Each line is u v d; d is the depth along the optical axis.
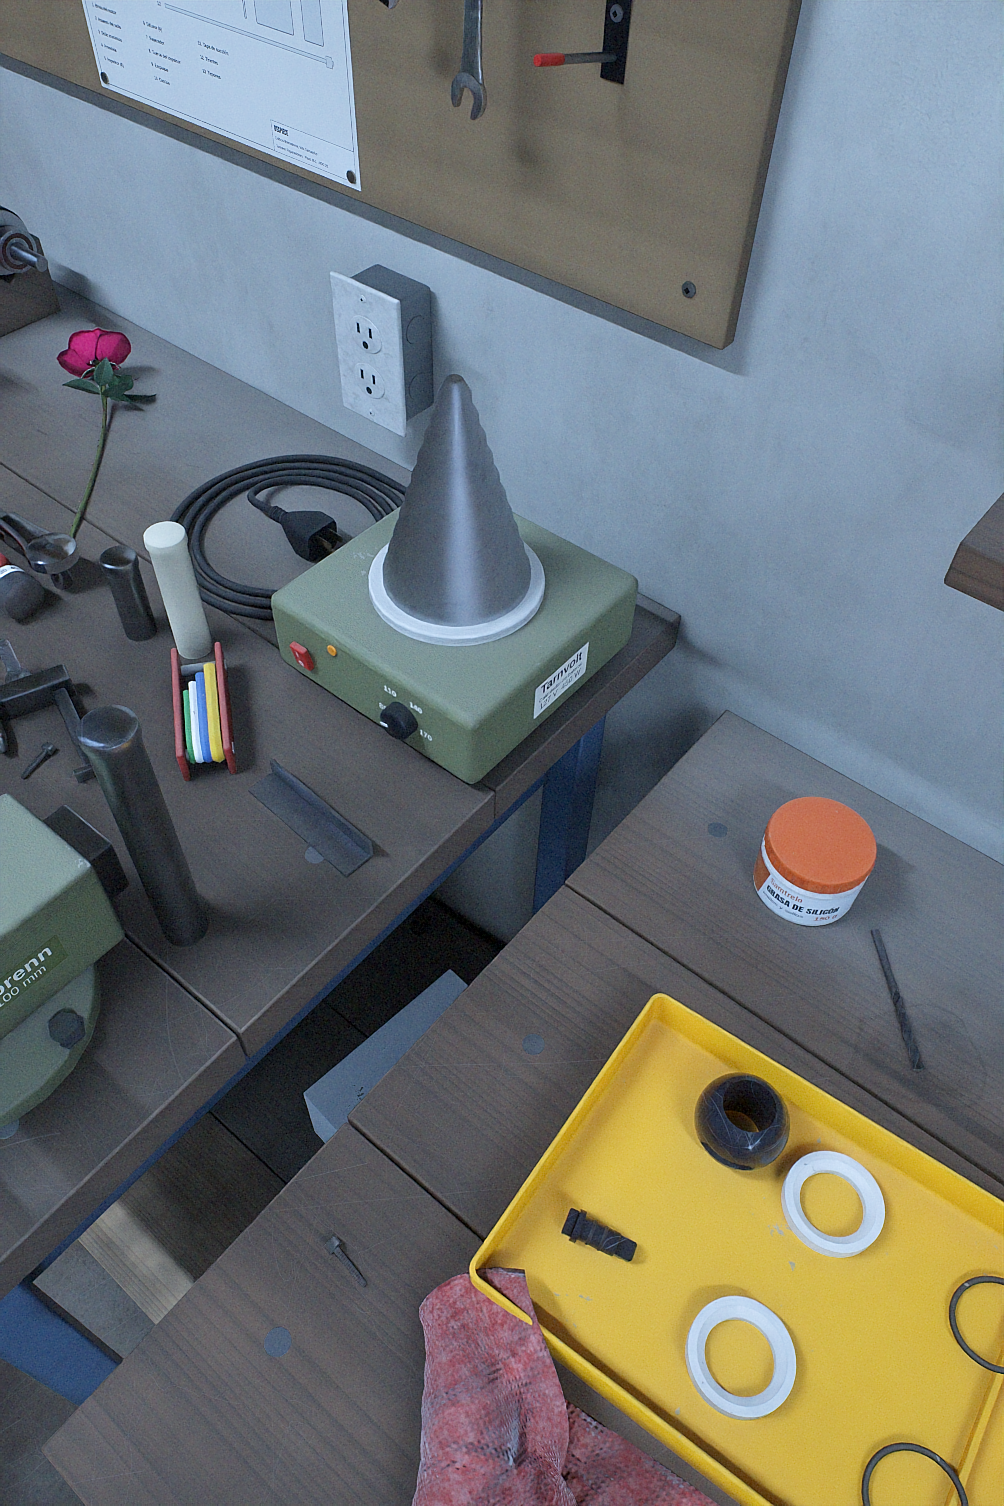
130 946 0.655
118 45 0.858
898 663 0.750
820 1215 0.609
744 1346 0.565
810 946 0.723
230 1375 0.554
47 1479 1.229
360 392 0.874
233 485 0.948
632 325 0.724
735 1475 0.529
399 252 0.822
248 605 0.847
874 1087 0.661
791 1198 0.604
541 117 0.654
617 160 0.639
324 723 0.773
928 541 0.678
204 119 0.845
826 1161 0.619
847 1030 0.684
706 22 0.559
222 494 0.928
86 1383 0.796
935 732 0.765
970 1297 0.583
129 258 1.060
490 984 0.699
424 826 0.717
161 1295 1.156
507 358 0.815
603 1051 0.672
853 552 0.719
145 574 0.870
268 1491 0.523
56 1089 0.597
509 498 0.910
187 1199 1.220
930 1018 0.691
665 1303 0.578
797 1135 0.638
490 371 0.835
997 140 0.522
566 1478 0.527
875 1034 0.683
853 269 0.605
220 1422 0.541
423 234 0.795
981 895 0.752
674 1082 0.657
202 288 1.012
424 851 0.704
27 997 0.592
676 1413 0.545
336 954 0.668
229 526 0.911
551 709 0.761
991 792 0.765
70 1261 1.377
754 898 0.746
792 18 0.538
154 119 0.912
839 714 0.814
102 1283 1.361
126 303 1.113
